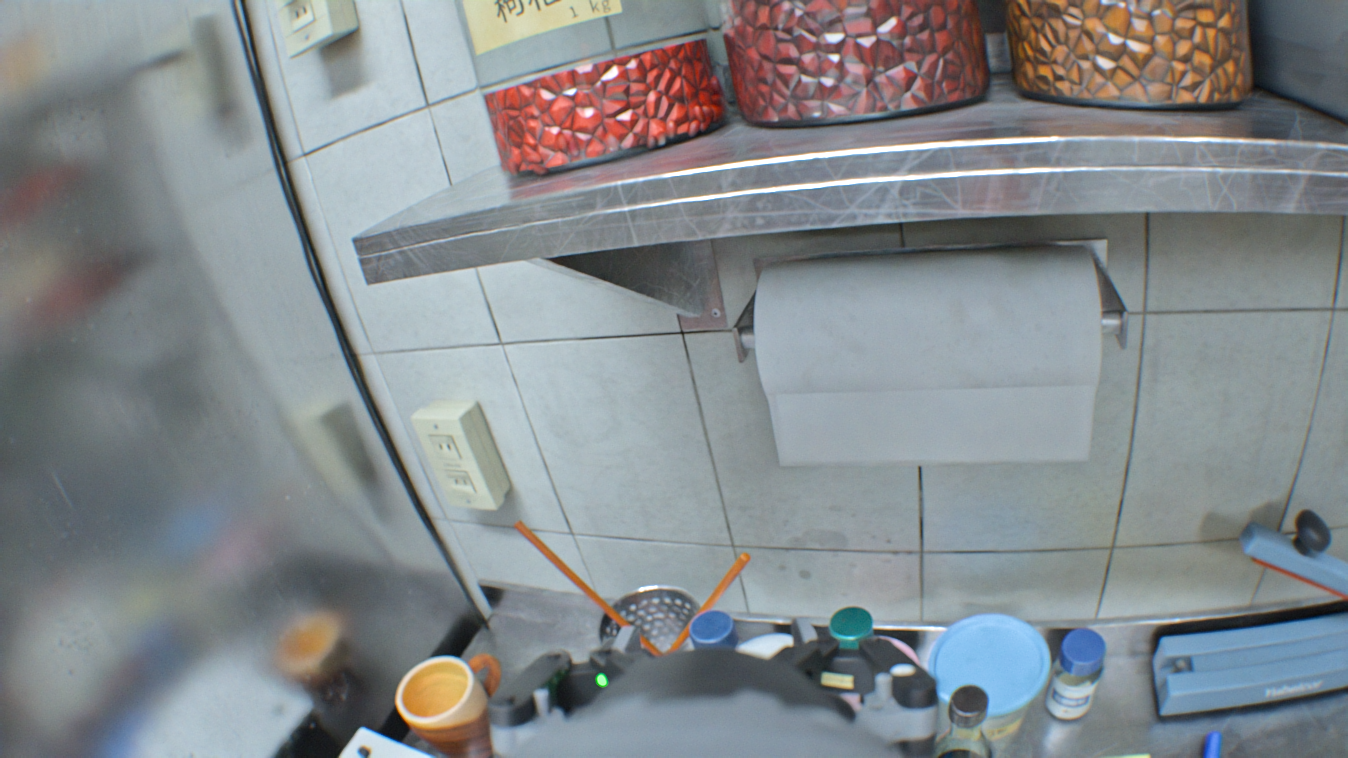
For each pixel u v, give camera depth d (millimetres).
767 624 769
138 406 499
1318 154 177
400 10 554
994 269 406
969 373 411
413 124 612
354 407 773
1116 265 468
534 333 688
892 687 194
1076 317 375
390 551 812
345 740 693
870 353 428
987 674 579
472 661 744
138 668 458
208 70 551
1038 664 569
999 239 495
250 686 582
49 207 398
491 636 909
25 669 339
